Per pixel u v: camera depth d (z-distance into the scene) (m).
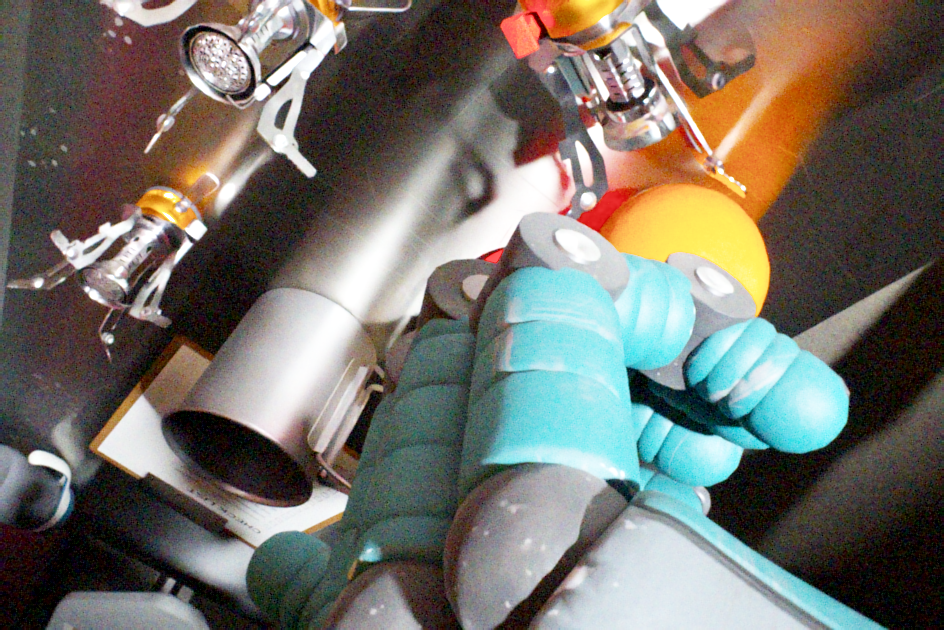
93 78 0.435
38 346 0.696
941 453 1.717
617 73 0.277
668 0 0.304
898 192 0.330
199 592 1.077
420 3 0.339
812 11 0.290
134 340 0.632
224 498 0.796
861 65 0.298
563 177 0.380
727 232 0.314
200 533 0.907
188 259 0.529
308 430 0.461
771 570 0.052
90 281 0.440
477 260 0.106
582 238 0.085
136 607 1.396
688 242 0.310
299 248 0.483
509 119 0.366
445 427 0.080
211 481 0.506
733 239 0.314
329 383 0.481
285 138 0.304
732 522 2.165
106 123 0.458
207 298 0.555
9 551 1.828
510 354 0.067
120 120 0.453
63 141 0.483
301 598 0.130
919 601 2.146
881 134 0.314
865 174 0.329
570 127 0.281
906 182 0.325
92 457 0.846
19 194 0.538
